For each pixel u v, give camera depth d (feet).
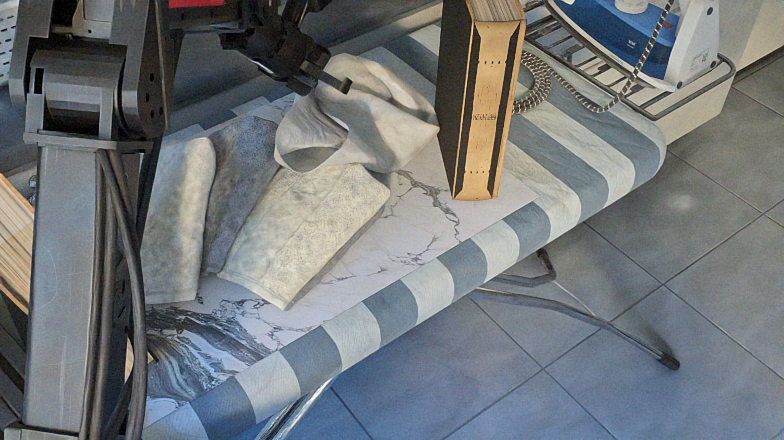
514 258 3.010
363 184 2.803
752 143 7.559
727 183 7.163
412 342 5.929
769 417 5.489
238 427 2.499
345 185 2.791
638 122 3.412
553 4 4.042
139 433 1.549
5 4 3.041
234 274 2.651
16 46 1.590
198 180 2.736
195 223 2.704
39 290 1.637
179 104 3.402
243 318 2.663
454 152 2.942
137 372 1.558
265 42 2.594
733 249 6.597
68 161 1.603
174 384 2.481
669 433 5.401
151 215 2.770
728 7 6.091
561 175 3.171
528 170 3.192
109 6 1.652
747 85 8.215
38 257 1.630
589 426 5.437
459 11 2.693
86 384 1.565
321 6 2.770
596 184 3.153
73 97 1.574
